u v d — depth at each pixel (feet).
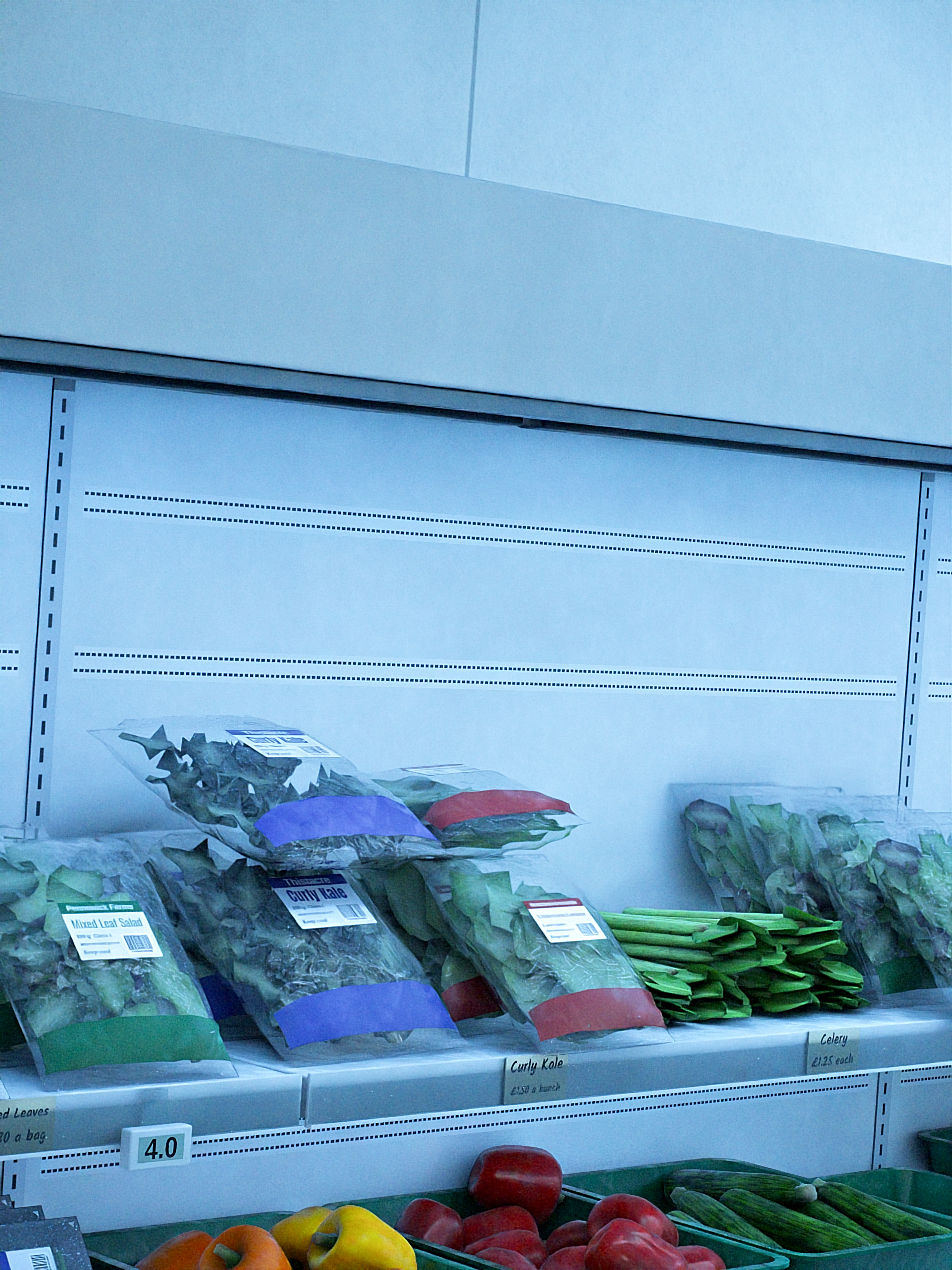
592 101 12.477
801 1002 9.794
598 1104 10.871
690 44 12.845
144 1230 9.448
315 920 8.624
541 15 12.253
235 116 11.243
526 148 12.245
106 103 10.849
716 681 11.148
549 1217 10.313
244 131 11.275
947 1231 10.294
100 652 9.272
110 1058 7.813
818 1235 10.253
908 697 11.890
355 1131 10.097
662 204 12.793
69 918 7.978
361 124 11.654
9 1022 8.016
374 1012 8.533
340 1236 8.923
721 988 9.640
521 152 12.228
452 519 10.214
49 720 9.153
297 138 11.447
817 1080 11.678
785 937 10.051
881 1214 10.480
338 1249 8.894
